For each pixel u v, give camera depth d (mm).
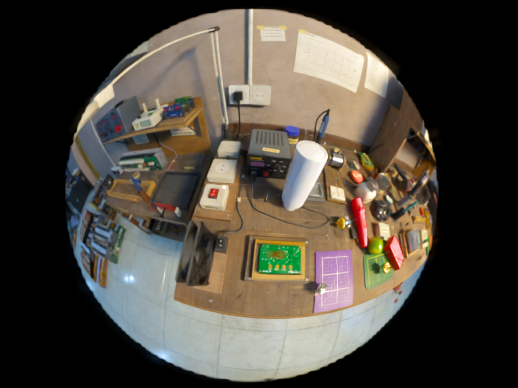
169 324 664
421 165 459
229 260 345
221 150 515
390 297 637
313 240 374
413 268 231
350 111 488
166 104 502
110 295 625
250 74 428
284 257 319
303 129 617
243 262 343
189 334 642
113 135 475
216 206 391
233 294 293
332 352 447
